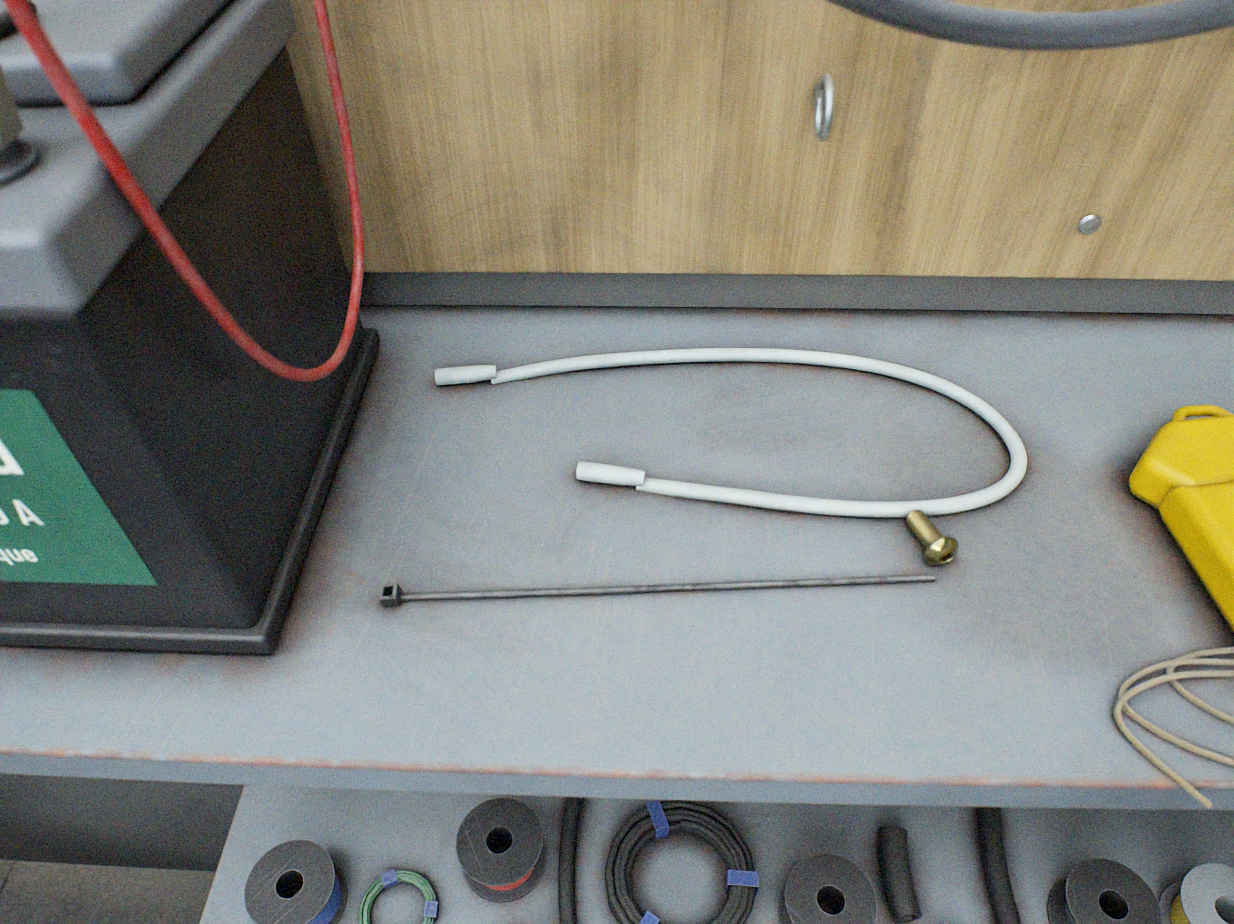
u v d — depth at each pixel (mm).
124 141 215
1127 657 303
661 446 378
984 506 352
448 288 446
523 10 330
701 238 399
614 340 430
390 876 726
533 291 446
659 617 318
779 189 380
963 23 213
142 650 312
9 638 305
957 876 725
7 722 292
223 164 272
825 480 363
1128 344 421
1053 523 345
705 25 332
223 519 276
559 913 705
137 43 227
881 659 304
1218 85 339
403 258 413
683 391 403
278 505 318
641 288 442
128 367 223
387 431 388
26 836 1062
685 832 756
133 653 311
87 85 222
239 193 283
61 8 242
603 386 406
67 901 1096
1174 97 343
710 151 369
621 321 440
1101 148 360
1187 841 739
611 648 309
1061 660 302
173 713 294
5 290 194
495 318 444
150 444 237
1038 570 329
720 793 284
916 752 280
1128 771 274
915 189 377
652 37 336
